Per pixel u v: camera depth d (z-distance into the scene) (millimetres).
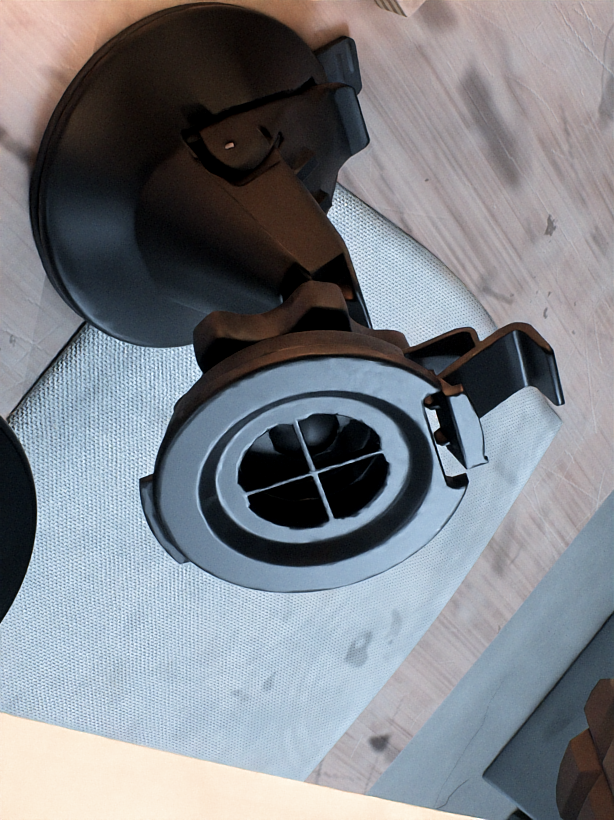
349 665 457
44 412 344
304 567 271
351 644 453
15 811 101
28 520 316
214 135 309
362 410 253
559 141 416
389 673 472
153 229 309
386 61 364
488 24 380
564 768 173
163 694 410
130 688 401
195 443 248
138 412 362
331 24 349
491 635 500
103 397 353
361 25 354
